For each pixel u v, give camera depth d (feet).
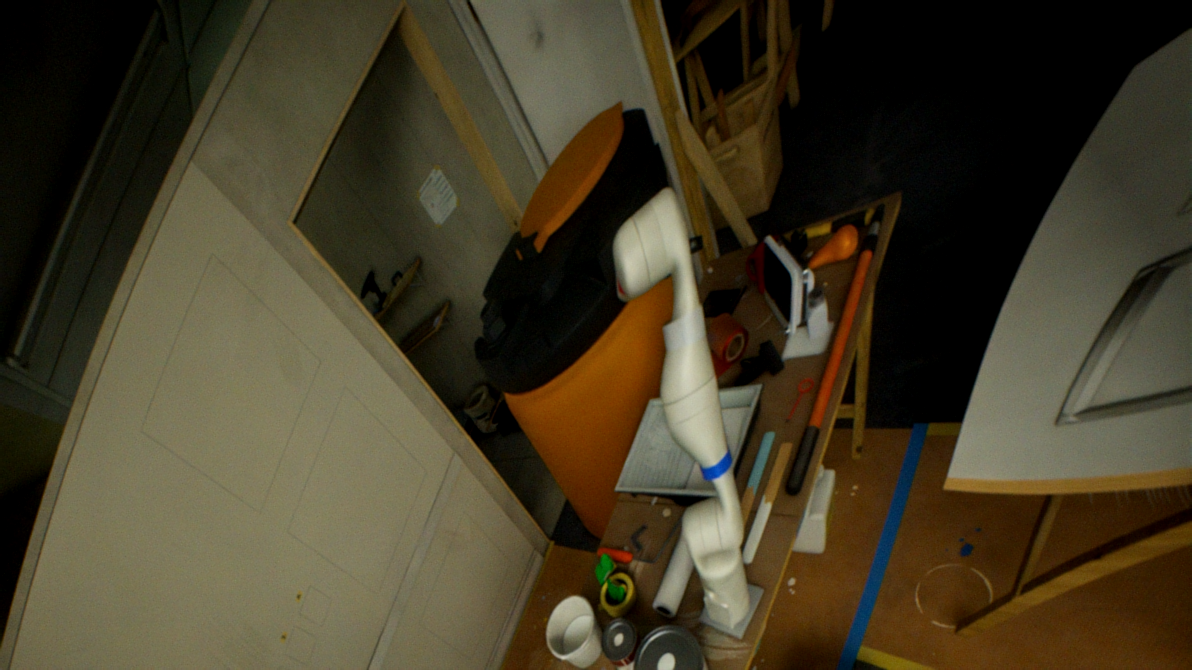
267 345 4.432
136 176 6.565
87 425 3.616
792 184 5.845
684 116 4.153
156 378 3.877
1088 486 1.613
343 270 10.122
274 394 4.634
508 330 4.619
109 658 4.310
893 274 4.291
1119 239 1.743
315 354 4.775
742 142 5.579
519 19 4.458
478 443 12.312
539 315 4.331
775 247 2.761
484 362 4.972
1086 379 1.671
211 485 4.504
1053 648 2.646
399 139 6.074
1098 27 3.528
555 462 5.941
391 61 4.999
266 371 4.508
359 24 3.874
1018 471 1.773
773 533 2.728
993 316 3.419
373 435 5.524
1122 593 2.484
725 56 8.214
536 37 4.581
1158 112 1.808
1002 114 3.816
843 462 4.358
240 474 4.663
